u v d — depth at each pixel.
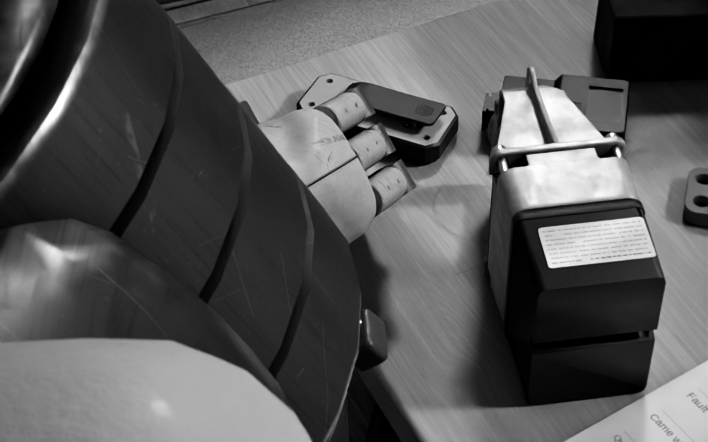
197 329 0.209
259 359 0.243
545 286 0.710
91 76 0.216
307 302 0.255
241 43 1.468
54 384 0.136
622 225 0.735
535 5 1.031
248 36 1.476
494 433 0.759
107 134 0.218
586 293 0.713
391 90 0.925
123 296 0.201
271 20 1.493
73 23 0.222
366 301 0.829
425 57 0.991
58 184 0.210
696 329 0.808
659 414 0.756
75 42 0.218
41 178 0.208
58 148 0.210
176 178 0.230
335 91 0.941
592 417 0.765
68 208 0.212
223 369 0.144
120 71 0.222
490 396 0.777
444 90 0.965
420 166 0.911
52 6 0.222
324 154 0.720
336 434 1.159
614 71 0.959
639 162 0.909
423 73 0.979
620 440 0.744
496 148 0.777
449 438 0.758
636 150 0.917
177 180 0.230
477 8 1.030
